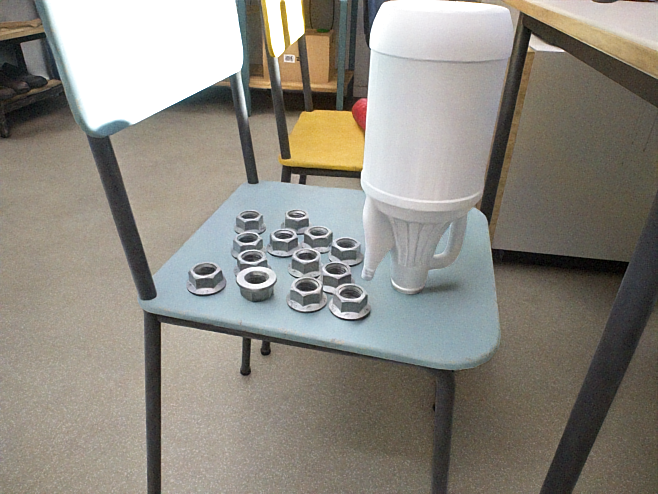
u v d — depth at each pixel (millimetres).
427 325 513
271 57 833
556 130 1283
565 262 1476
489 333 504
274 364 1105
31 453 895
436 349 481
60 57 404
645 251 441
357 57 3125
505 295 1356
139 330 1192
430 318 523
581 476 883
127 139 2397
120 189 481
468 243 664
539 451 926
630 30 453
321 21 3056
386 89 430
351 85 3110
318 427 960
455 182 450
